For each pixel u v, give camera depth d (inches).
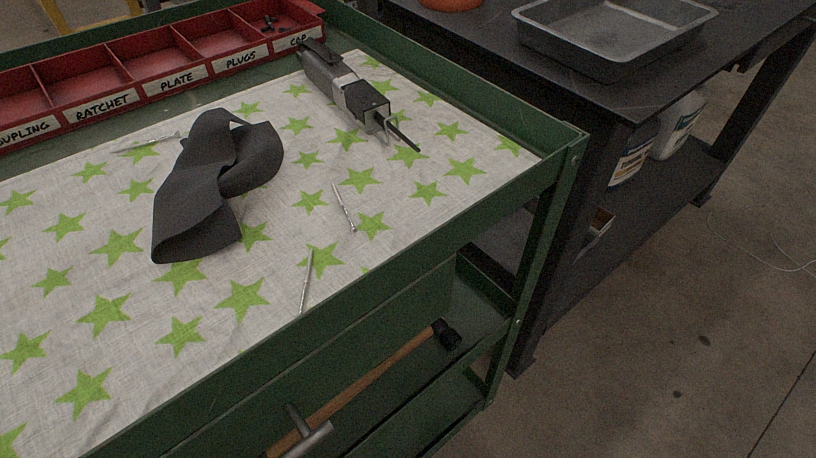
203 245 16.92
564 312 46.42
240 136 21.37
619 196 56.06
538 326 42.05
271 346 12.85
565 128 19.37
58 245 17.31
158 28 26.97
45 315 15.24
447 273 17.93
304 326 13.37
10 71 23.67
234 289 15.95
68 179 19.84
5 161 20.77
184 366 14.03
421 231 17.78
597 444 44.07
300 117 22.96
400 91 24.65
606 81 24.06
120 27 26.38
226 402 13.01
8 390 13.52
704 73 25.23
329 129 22.30
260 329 14.89
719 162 60.44
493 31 28.76
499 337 29.20
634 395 47.30
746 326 52.74
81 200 18.94
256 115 23.11
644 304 54.77
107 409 13.14
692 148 62.46
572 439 44.38
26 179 19.84
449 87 23.96
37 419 12.95
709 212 65.17
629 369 49.22
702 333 52.14
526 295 26.95
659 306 54.58
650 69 25.53
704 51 26.95
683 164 60.17
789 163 72.49
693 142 63.36
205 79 25.08
